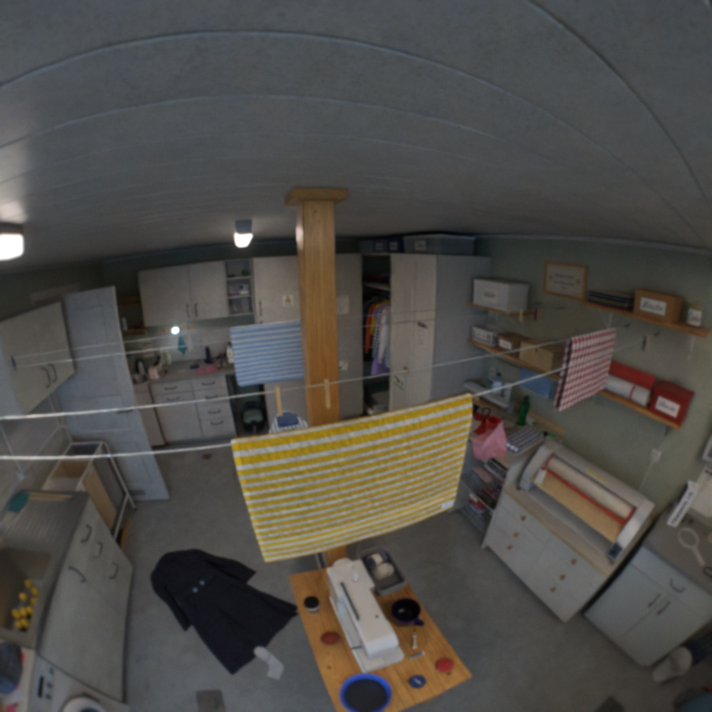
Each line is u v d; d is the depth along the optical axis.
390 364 3.236
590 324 1.634
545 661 0.905
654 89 0.127
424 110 0.314
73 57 0.102
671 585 0.607
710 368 0.862
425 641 0.813
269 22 0.142
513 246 2.185
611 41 0.099
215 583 1.627
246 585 1.656
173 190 0.627
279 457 0.519
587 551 1.087
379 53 0.194
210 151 0.419
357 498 0.609
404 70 0.222
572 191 0.602
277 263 3.174
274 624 1.375
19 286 1.386
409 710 0.801
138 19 0.097
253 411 3.749
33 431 1.410
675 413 0.955
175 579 1.581
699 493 0.828
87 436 2.002
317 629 0.891
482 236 2.478
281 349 1.411
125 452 2.170
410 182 0.740
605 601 0.969
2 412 1.003
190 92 0.225
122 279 3.093
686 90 0.099
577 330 1.739
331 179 0.710
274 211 1.212
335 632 0.854
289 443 0.526
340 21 0.148
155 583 1.498
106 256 2.432
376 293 4.306
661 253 1.086
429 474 0.663
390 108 0.317
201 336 3.629
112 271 3.017
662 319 1.003
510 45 0.153
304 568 1.864
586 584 1.027
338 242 3.937
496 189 0.733
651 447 1.200
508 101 0.254
